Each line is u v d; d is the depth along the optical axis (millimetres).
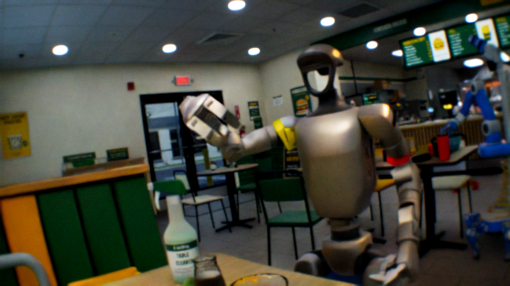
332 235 975
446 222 2971
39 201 1164
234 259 979
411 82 11086
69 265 1165
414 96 11069
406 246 740
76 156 5174
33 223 1120
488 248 2107
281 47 6750
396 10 5015
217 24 4812
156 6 3754
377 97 5876
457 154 2233
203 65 6971
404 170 906
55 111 5013
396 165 927
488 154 1925
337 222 955
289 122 1031
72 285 1076
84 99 5359
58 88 5068
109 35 4310
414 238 757
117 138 5694
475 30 5726
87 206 1282
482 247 2163
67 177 1241
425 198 2489
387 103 10250
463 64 12173
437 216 3229
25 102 4679
